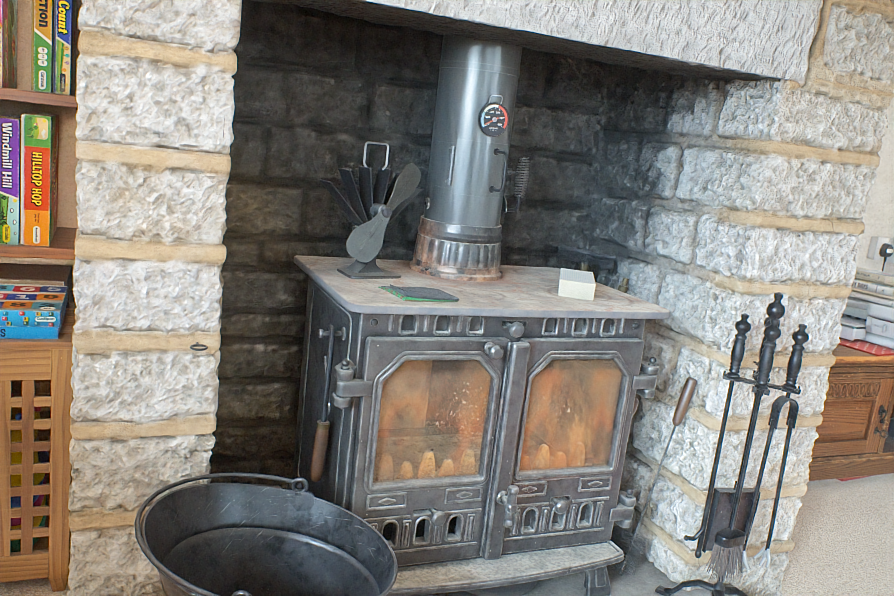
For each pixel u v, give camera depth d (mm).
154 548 1050
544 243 2000
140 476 1167
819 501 2373
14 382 1762
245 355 1759
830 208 1584
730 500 1600
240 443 1800
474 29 1275
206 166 1099
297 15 1637
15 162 1529
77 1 1751
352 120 1734
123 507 1173
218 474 1208
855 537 2158
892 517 2319
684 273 1719
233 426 1792
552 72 1907
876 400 2471
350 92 1718
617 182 1927
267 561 1231
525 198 1953
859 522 2258
